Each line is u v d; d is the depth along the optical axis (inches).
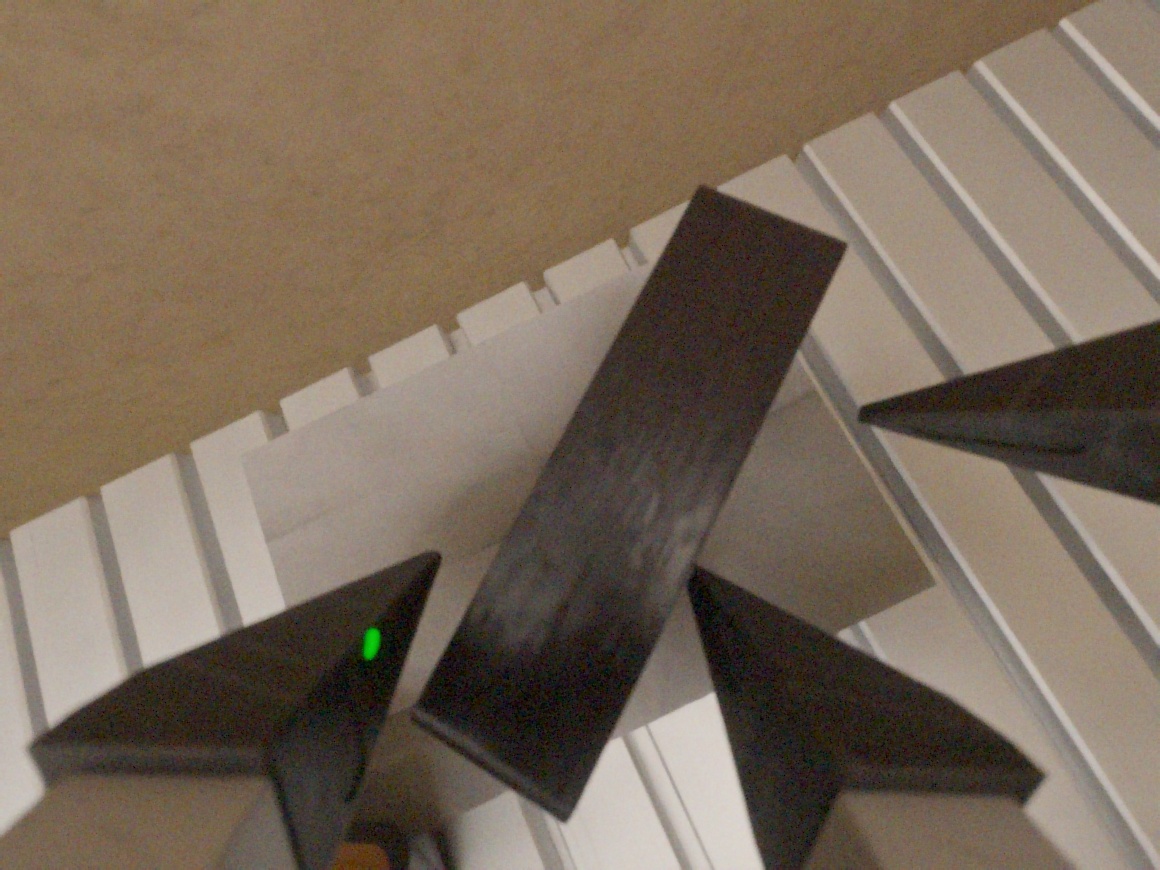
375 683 2.66
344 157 6.64
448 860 5.36
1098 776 5.05
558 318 6.53
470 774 5.51
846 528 5.69
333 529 6.21
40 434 9.16
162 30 4.55
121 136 5.21
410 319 11.32
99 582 6.36
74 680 6.12
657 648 5.60
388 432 6.41
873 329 6.15
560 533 3.24
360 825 3.97
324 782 2.11
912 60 10.73
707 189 3.69
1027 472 5.80
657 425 3.33
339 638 2.43
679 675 5.53
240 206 6.62
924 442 5.82
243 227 6.95
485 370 6.47
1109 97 6.72
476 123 7.10
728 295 3.48
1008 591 5.42
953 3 9.52
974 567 5.50
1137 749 5.03
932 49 10.69
